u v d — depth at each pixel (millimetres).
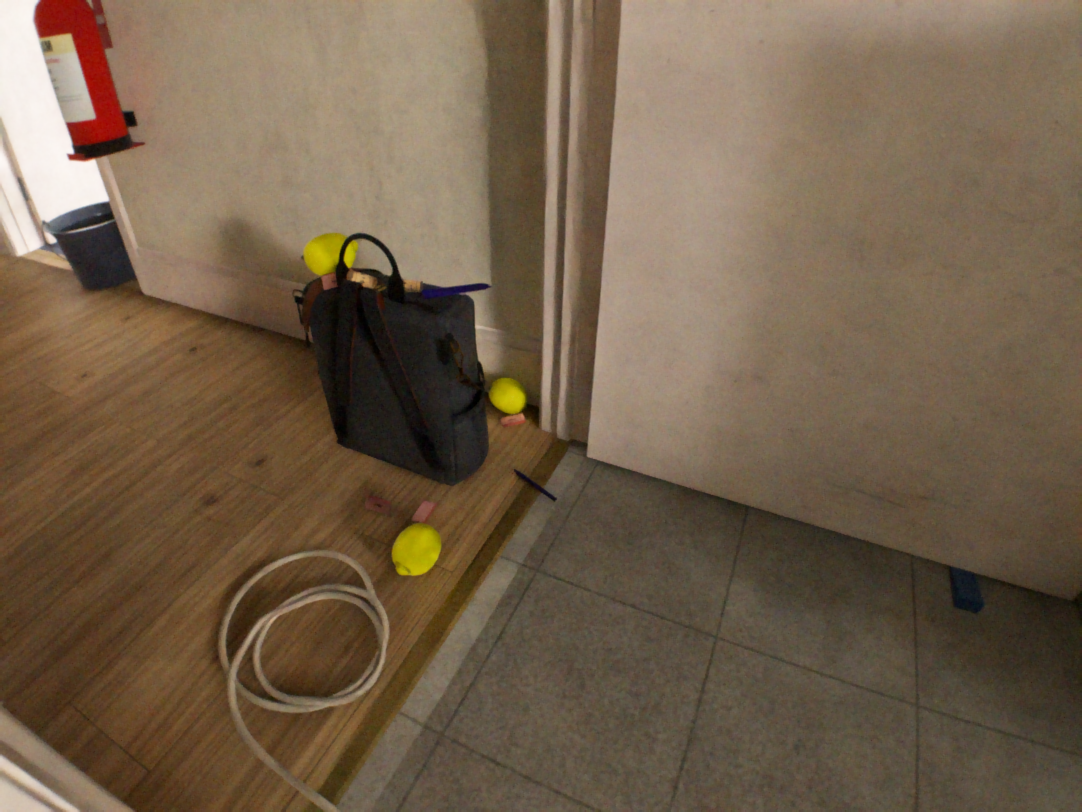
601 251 969
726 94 714
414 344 950
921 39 586
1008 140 599
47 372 1444
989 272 684
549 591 928
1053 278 651
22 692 748
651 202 837
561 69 830
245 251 1504
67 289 1872
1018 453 787
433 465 1086
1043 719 718
